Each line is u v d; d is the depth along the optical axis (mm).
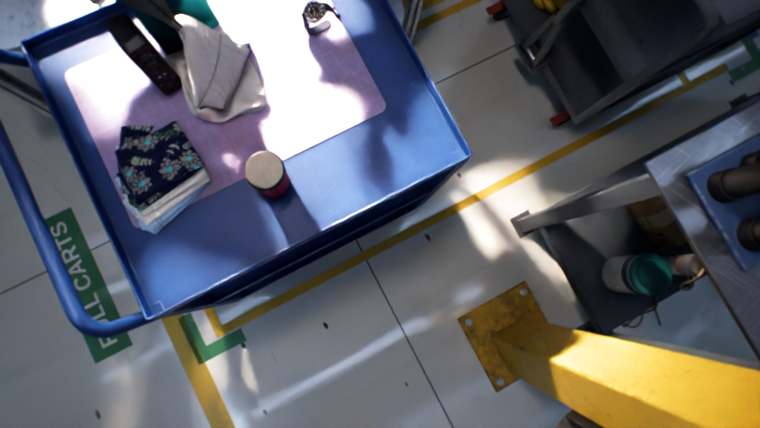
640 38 1443
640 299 1640
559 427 1269
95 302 1718
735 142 992
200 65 868
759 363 1054
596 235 1665
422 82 1021
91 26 994
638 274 1458
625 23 1448
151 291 922
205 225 947
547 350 1321
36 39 963
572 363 1152
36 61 973
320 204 968
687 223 959
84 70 976
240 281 1263
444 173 1121
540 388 1453
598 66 1789
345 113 997
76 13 1180
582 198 1334
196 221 947
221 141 972
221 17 1012
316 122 990
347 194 975
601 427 1116
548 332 1465
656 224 1593
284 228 956
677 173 973
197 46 851
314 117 992
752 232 919
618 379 962
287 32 1016
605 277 1616
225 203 956
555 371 1237
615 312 1628
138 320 900
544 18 1805
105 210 938
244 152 971
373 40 1029
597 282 1640
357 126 998
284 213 961
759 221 919
